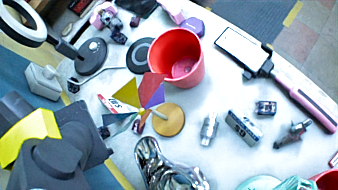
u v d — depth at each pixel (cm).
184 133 43.8
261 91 40.4
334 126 30.2
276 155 36.0
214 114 41.0
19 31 30.7
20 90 38.1
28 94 40.0
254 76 40.4
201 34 47.2
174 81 37.3
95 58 56.3
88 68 56.3
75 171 15.3
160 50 43.0
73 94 58.1
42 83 43.0
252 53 41.5
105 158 31.8
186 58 47.4
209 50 46.9
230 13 143.2
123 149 47.6
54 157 13.7
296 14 124.8
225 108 42.2
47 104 44.5
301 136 35.0
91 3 102.9
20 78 41.8
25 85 41.7
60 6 119.7
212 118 42.6
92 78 56.9
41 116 16.4
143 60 51.1
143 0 57.3
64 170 13.2
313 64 112.8
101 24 59.7
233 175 38.0
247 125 35.5
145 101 29.6
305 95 34.0
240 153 38.7
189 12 51.7
